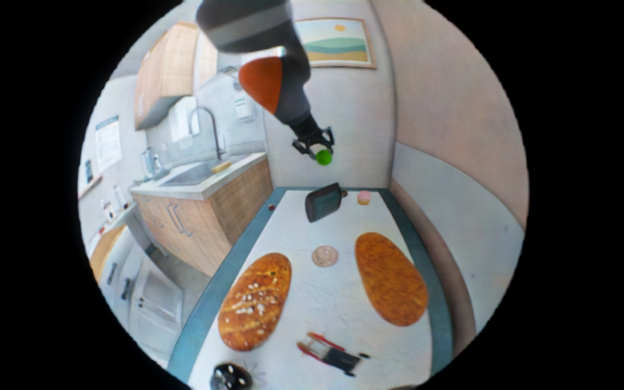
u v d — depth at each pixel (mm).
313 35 399
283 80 220
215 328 156
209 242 506
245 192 584
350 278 286
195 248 603
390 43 308
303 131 351
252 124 710
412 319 115
